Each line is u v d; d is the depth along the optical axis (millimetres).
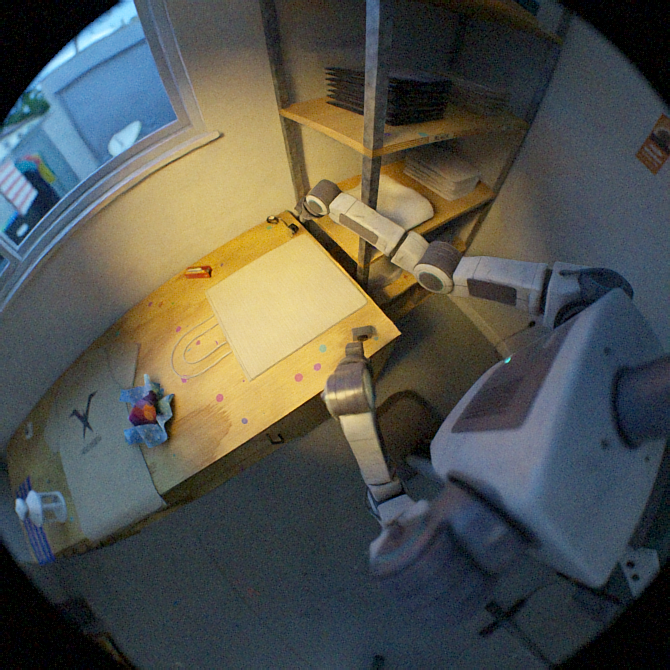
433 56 572
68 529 393
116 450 540
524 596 830
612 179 447
